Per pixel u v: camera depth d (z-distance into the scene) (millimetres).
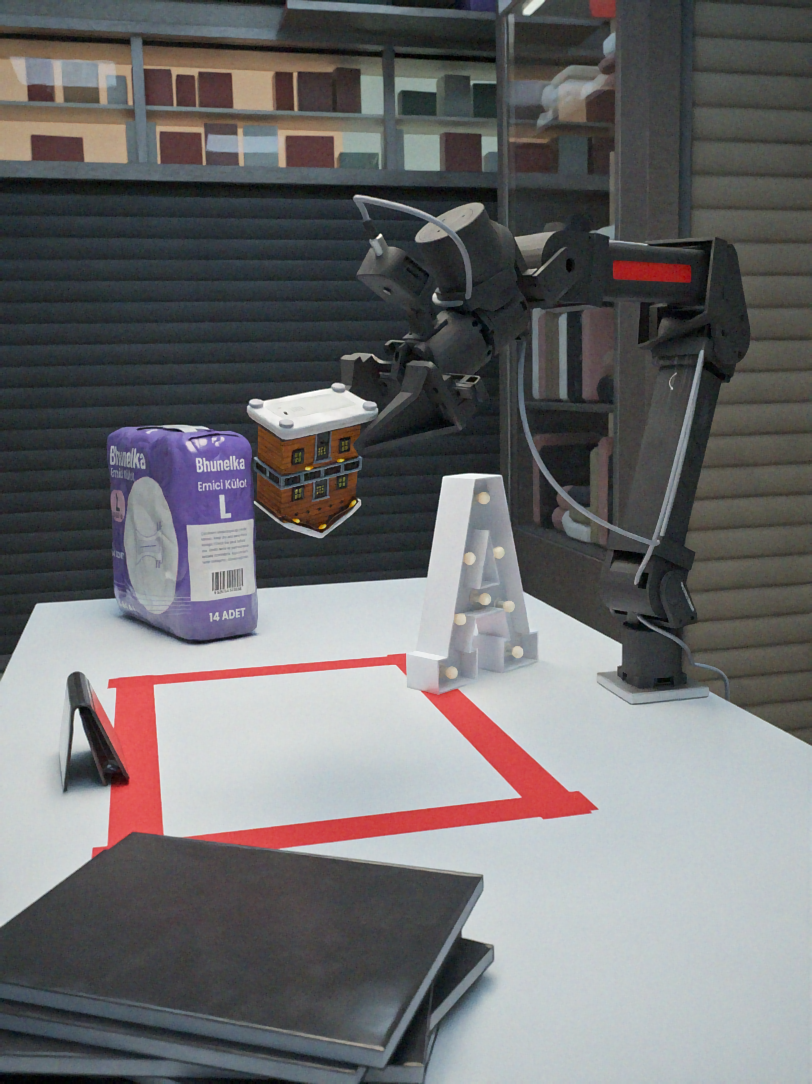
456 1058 522
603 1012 557
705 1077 504
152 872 625
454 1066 516
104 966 525
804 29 2549
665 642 1086
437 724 1027
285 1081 478
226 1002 492
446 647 1129
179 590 1342
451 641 1165
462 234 852
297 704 1100
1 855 759
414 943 540
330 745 974
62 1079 497
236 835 784
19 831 800
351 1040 462
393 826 793
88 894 600
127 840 670
